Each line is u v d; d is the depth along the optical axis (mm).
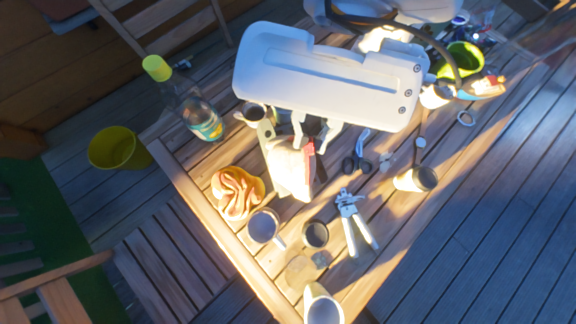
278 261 498
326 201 545
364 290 484
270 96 195
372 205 545
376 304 1098
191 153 574
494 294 1130
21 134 1197
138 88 1456
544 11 900
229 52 1034
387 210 542
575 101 1533
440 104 596
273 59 186
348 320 465
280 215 530
